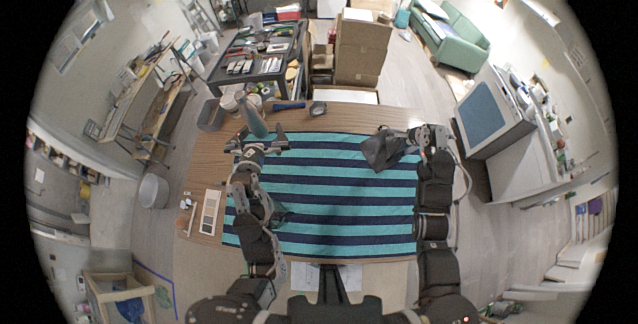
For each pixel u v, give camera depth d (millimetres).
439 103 1725
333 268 518
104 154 878
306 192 643
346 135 721
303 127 738
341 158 687
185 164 1503
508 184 1016
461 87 1788
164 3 1010
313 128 736
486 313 852
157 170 1487
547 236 1023
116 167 1061
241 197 312
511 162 987
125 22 604
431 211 317
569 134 433
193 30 1849
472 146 1273
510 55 1030
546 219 1122
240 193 311
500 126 898
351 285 756
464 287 1049
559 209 1114
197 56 1805
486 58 1447
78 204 1066
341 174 665
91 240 1056
